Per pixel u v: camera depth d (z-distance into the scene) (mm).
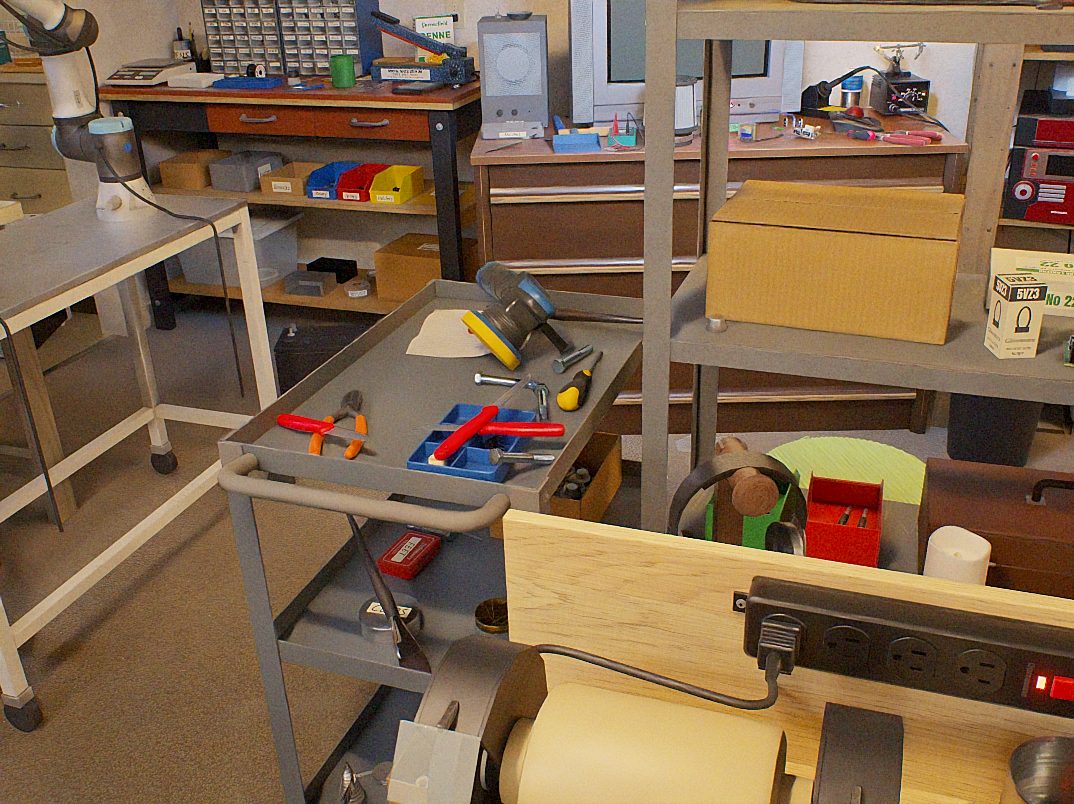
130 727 1951
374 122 3209
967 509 1407
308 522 2584
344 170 3583
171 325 3793
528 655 647
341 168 3584
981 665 639
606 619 761
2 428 3111
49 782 1831
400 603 1425
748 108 2802
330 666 1351
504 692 609
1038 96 2779
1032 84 2942
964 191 2649
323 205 3396
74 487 2777
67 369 3500
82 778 1838
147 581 2376
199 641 2176
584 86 2732
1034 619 647
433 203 3318
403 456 1262
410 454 1266
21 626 1904
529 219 2675
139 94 3375
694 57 2742
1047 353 1206
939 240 1195
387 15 3235
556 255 2715
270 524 2581
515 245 2705
